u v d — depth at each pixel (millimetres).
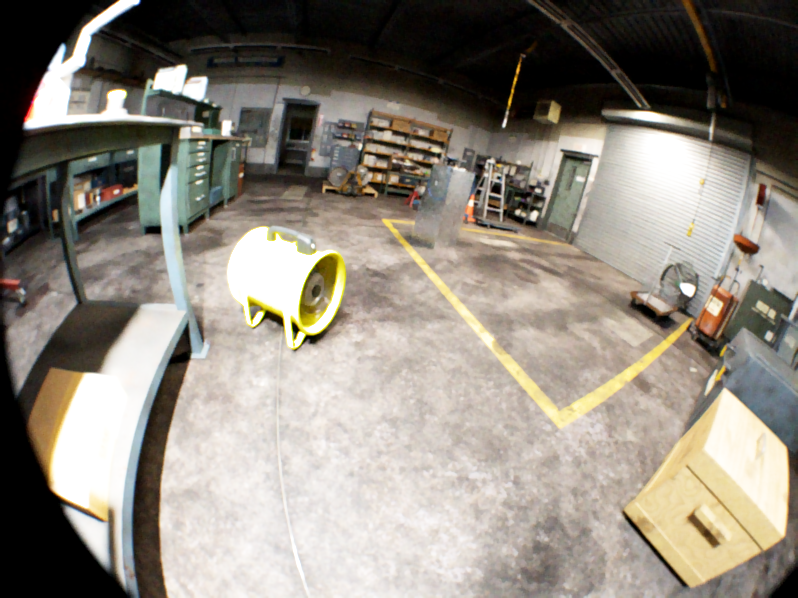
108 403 158
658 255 3662
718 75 1234
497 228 4693
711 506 242
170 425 391
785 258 1538
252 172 5342
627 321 2099
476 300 1781
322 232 2298
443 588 304
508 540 450
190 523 195
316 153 6003
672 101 2929
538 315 1791
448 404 910
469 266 2386
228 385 647
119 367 274
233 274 825
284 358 871
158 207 1201
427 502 539
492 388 1039
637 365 1416
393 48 5174
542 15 2676
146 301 725
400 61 5654
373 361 1021
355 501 488
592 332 1733
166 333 478
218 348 761
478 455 723
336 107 5627
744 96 1548
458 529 474
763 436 279
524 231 5258
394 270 1907
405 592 279
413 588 294
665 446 775
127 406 223
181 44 2187
